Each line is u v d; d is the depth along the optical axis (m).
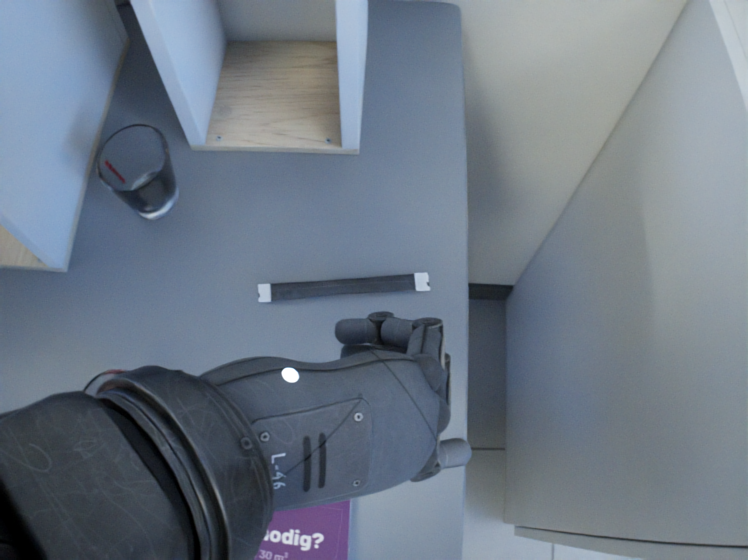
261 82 0.459
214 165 0.442
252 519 0.149
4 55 0.295
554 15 0.509
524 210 0.878
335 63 0.467
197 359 0.393
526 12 0.510
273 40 0.474
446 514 0.363
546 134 0.693
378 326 0.262
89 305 0.403
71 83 0.388
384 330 0.259
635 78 0.578
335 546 0.343
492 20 0.524
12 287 0.406
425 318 0.257
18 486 0.123
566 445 0.775
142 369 0.164
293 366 0.189
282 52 0.470
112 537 0.122
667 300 0.517
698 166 0.462
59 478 0.127
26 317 0.399
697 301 0.460
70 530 0.120
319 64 0.466
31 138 0.343
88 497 0.126
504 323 1.217
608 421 0.637
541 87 0.611
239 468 0.148
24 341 0.392
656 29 0.505
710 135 0.439
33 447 0.129
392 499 0.366
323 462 0.185
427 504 0.365
